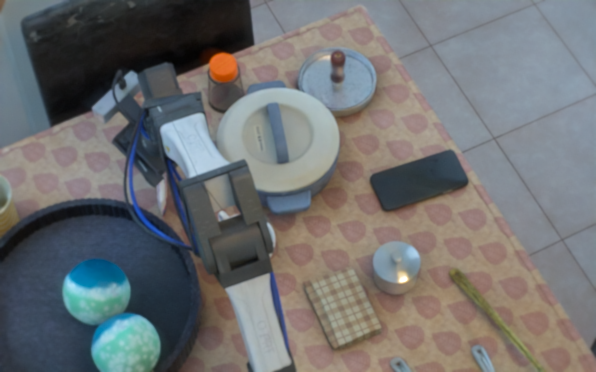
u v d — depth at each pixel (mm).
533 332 1998
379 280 2015
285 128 2096
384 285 2014
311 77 2239
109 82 2254
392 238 2086
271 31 3247
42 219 2035
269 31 3247
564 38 3234
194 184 1678
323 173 2060
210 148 1755
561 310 2018
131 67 2250
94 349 1867
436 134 2189
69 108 2260
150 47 2234
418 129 2194
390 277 1994
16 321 1971
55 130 2196
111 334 1853
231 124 2094
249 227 1694
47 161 2164
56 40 2135
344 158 2164
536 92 3148
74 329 1964
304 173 2047
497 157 3052
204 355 1982
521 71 3181
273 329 1735
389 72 2255
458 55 3206
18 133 2431
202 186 1675
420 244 2080
